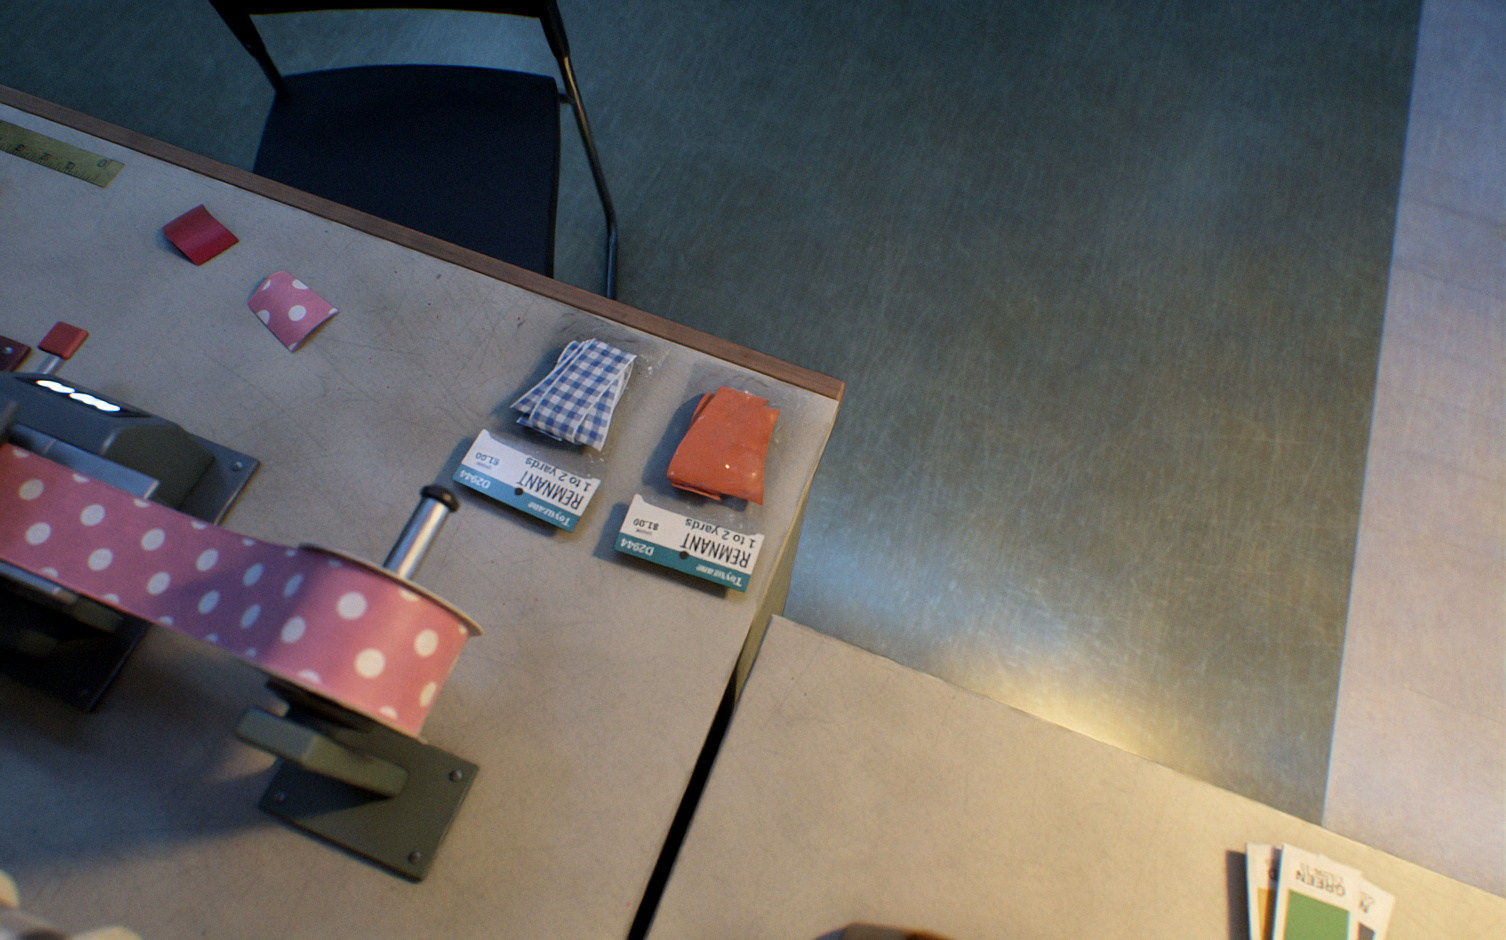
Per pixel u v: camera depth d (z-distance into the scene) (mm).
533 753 608
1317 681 1566
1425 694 1562
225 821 586
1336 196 1998
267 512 671
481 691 624
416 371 721
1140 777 614
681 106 2046
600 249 1883
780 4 2184
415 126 1388
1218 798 610
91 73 2032
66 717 609
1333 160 2040
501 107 1408
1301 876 575
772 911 575
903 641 1573
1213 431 1755
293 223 775
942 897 581
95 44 2067
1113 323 1848
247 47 1361
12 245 757
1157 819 603
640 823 593
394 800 589
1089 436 1743
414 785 592
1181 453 1734
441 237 1307
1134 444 1739
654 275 1861
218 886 571
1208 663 1573
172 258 757
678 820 707
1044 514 1675
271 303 736
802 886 581
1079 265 1903
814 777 608
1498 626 1615
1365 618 1614
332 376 717
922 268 1888
